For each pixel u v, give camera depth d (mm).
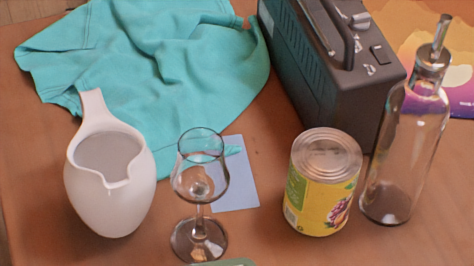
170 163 960
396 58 910
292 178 872
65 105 1016
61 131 997
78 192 826
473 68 1101
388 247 915
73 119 1010
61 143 985
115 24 1116
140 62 1063
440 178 980
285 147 999
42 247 892
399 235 926
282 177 969
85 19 1106
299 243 912
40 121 1005
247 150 993
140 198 839
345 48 878
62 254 888
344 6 961
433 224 938
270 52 1074
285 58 1019
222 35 1079
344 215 908
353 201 952
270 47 1069
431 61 753
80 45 1081
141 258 890
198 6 1149
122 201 826
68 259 884
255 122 1022
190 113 1011
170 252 896
